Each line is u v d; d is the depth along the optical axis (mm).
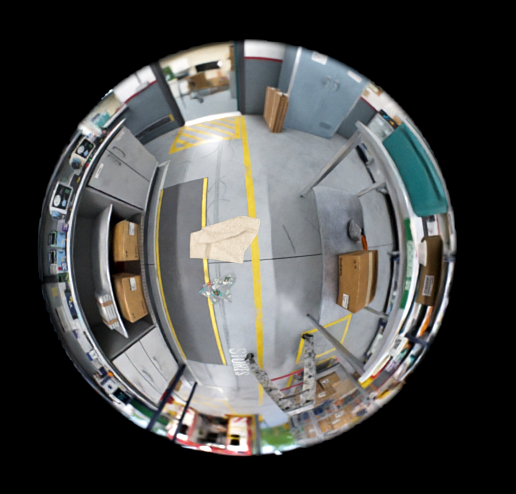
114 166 324
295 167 997
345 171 1007
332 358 875
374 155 162
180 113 765
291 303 951
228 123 1027
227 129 1020
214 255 960
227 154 1001
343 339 926
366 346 903
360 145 845
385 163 122
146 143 1026
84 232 333
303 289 956
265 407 839
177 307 940
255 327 942
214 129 1021
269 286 957
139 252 813
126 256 645
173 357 858
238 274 960
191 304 943
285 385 893
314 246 969
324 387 489
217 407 830
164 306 938
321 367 906
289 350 929
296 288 956
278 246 968
